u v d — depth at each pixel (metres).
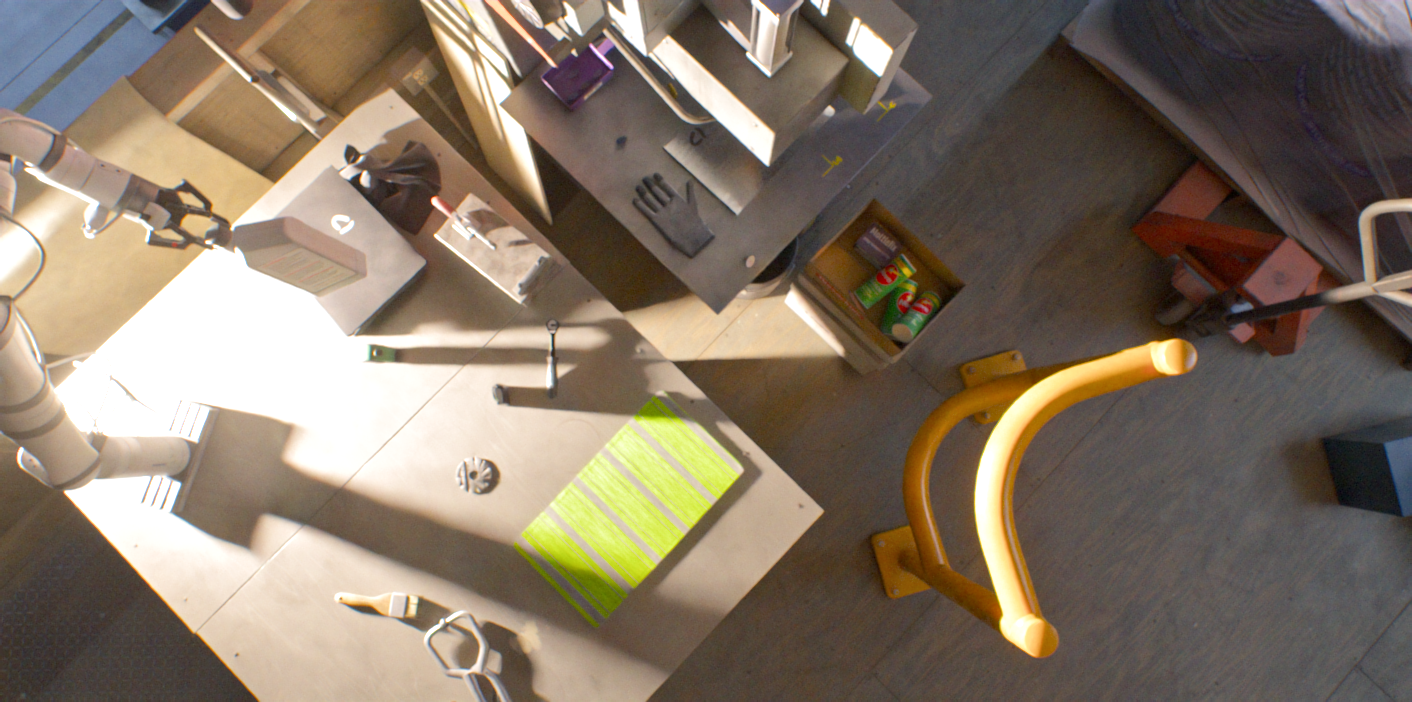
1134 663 2.643
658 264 2.800
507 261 1.718
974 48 2.891
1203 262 2.703
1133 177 2.834
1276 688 2.633
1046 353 2.762
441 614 1.693
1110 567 2.678
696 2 1.445
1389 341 2.766
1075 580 2.674
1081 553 2.684
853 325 2.302
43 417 1.238
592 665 1.681
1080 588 2.671
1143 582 2.673
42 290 1.804
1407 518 2.696
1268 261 2.315
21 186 1.708
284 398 1.746
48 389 1.228
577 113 1.873
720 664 2.644
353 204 1.733
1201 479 2.712
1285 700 2.629
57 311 1.890
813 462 2.720
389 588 1.700
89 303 1.940
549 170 2.840
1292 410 2.739
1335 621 2.658
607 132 1.868
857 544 2.688
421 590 1.699
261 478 1.726
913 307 2.190
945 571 2.220
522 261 1.718
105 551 2.684
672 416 1.737
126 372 1.753
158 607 2.663
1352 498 2.634
